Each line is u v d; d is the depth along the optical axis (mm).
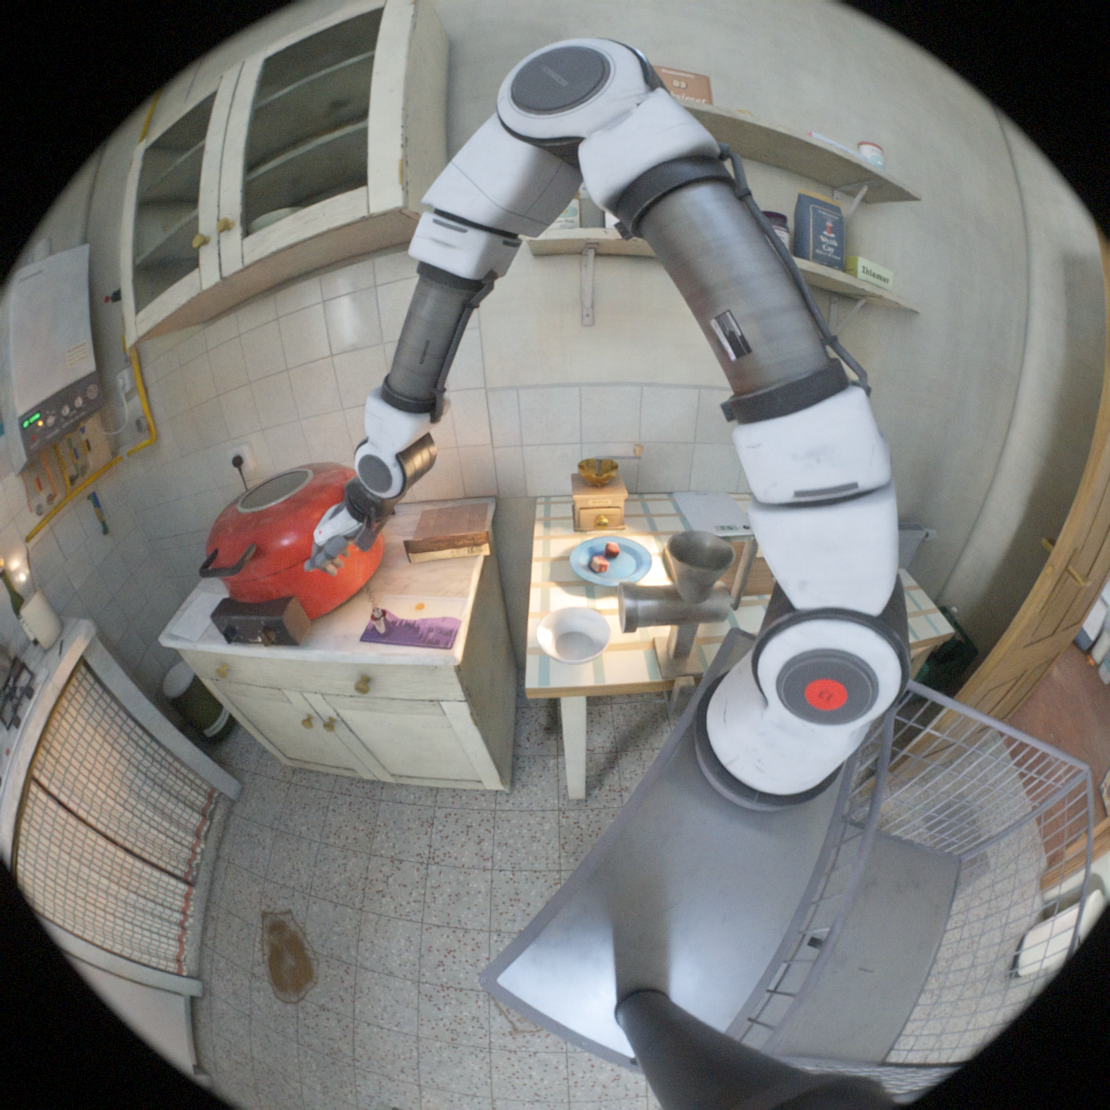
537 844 985
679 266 166
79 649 410
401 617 691
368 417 321
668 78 295
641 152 119
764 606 700
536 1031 504
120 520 874
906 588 713
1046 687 986
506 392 884
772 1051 93
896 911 341
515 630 1395
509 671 1311
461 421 923
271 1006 365
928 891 341
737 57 246
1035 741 222
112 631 813
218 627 565
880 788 266
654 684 586
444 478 1019
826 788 284
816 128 367
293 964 534
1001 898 367
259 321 675
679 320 781
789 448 179
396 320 747
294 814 974
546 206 193
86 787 321
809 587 209
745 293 153
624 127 111
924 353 743
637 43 261
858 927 349
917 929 287
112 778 436
